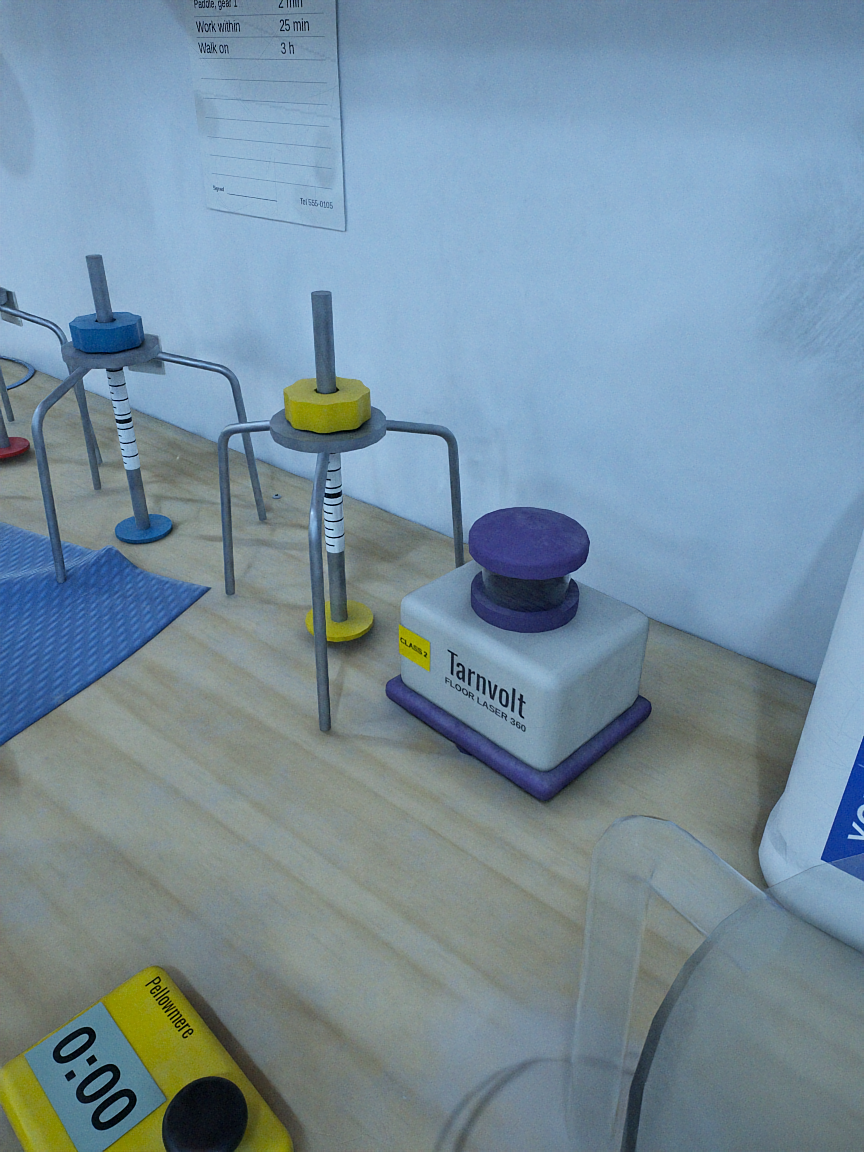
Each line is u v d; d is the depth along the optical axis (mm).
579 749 407
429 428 475
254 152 602
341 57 525
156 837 380
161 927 341
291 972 325
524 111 462
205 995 317
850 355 404
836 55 362
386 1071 294
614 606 415
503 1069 295
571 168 457
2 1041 302
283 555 595
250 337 687
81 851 374
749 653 503
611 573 545
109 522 635
